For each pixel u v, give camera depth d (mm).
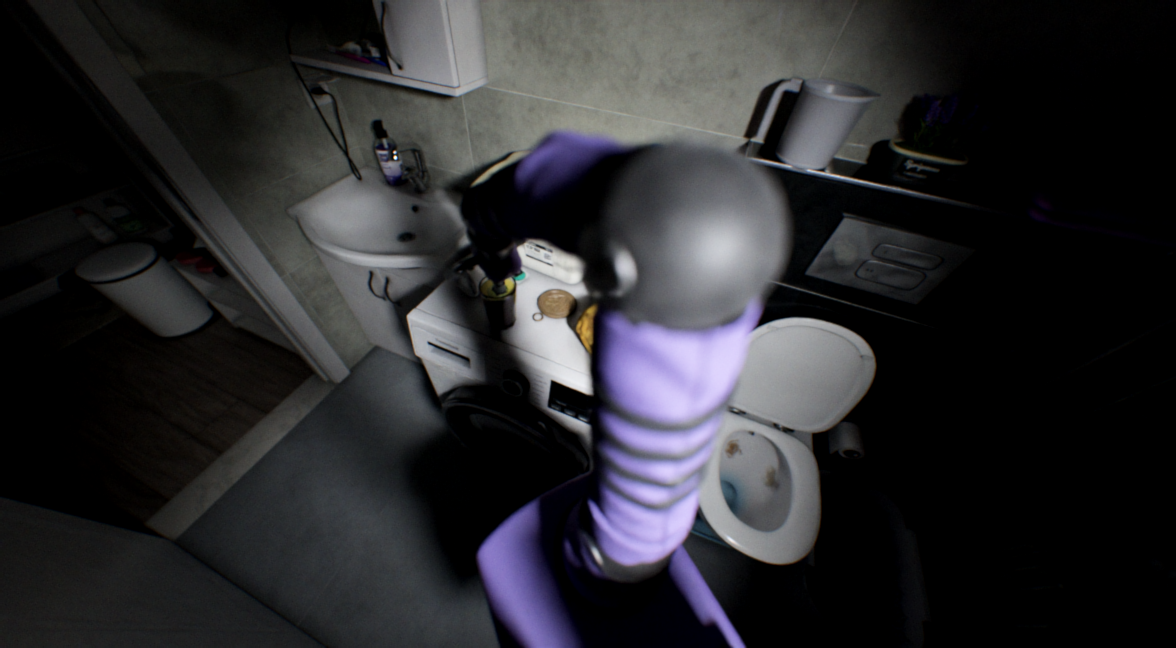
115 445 1450
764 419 1237
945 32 636
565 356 840
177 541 1243
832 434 1213
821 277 895
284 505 1337
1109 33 571
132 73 831
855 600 1173
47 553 725
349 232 1287
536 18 872
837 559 1158
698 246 136
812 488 1063
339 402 1632
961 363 915
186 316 1798
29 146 1719
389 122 1266
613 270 156
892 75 698
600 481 290
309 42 1138
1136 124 621
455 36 858
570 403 836
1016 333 817
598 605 474
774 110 758
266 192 1165
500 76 1001
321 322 1515
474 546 1281
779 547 953
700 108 862
